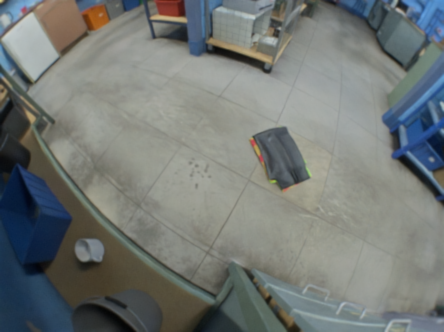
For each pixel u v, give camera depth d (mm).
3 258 251
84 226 549
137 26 1593
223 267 656
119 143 906
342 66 1300
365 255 629
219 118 975
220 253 683
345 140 931
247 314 225
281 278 626
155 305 420
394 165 856
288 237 707
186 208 766
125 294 385
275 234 715
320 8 2275
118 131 940
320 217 741
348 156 883
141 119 974
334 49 1447
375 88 1210
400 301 424
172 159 867
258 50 1094
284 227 728
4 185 586
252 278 633
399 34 1239
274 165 838
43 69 1296
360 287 551
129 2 1831
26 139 731
